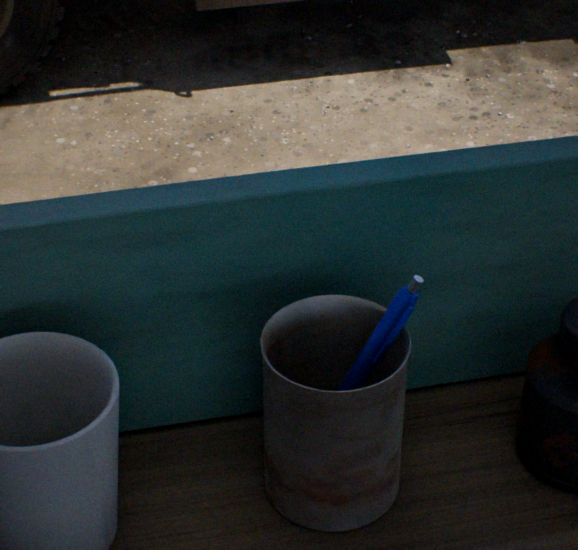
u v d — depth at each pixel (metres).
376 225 0.723
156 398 0.762
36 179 3.015
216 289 0.726
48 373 0.698
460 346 0.788
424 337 0.778
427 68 3.404
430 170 0.714
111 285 0.710
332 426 0.667
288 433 0.682
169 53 3.470
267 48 3.488
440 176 0.713
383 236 0.729
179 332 0.738
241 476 0.747
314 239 0.720
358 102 3.271
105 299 0.715
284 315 0.703
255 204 0.699
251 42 3.514
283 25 3.589
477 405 0.791
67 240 0.688
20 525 0.659
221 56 3.456
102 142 3.135
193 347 0.746
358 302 0.709
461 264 0.752
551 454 0.726
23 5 3.126
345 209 0.713
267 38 3.531
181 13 3.648
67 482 0.643
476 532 0.714
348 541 0.710
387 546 0.707
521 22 3.605
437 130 3.170
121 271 0.706
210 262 0.715
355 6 3.677
